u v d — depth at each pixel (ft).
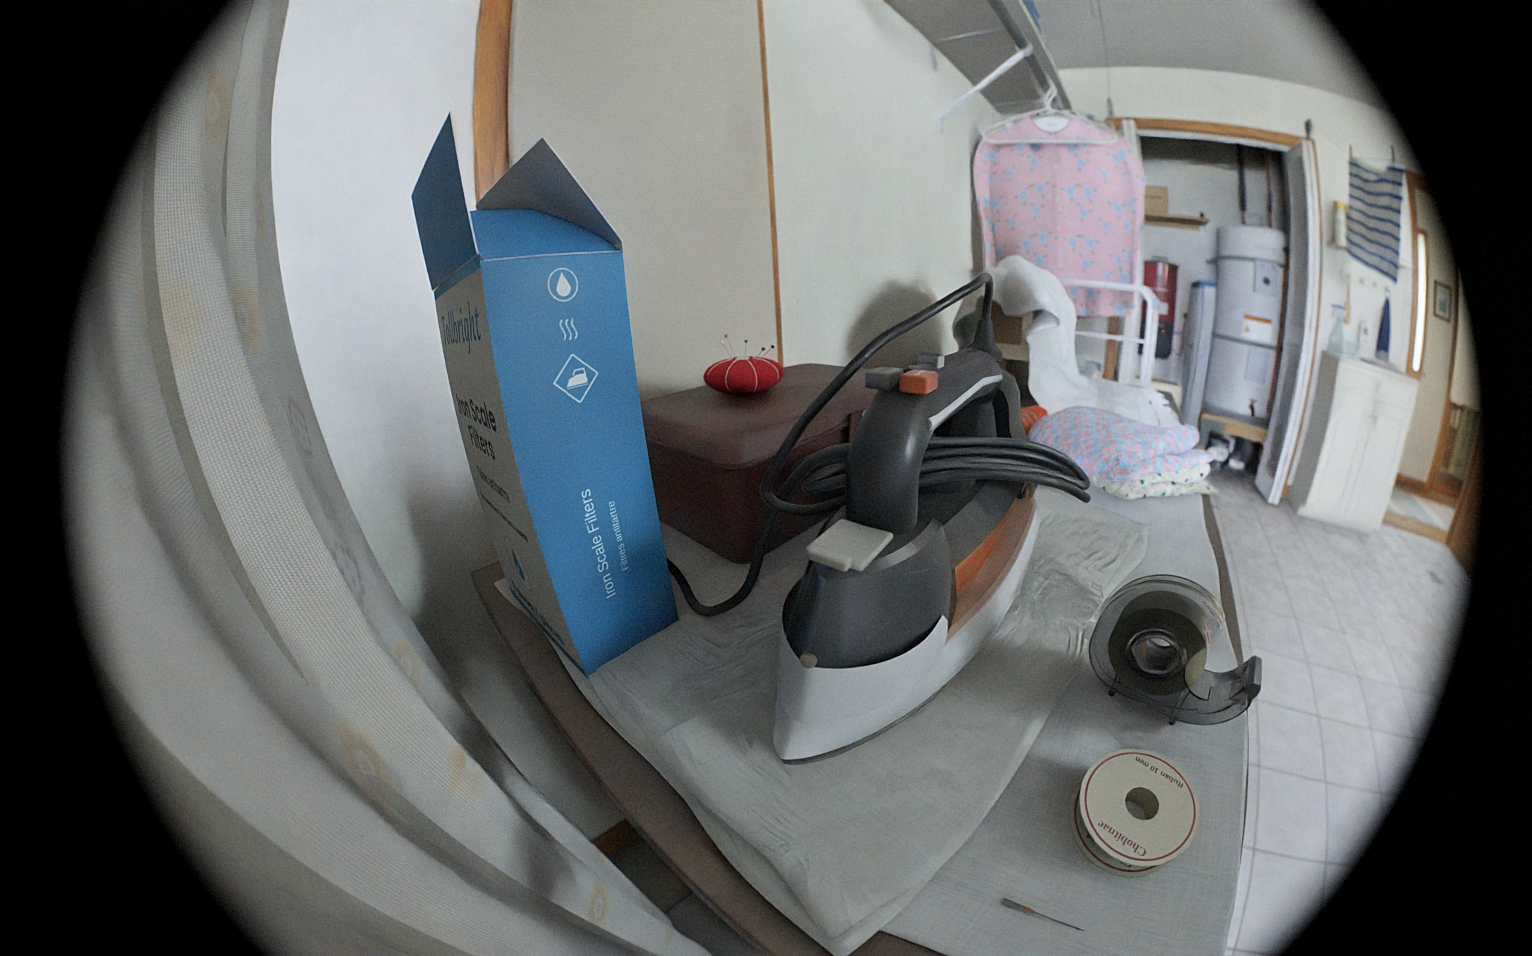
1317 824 0.959
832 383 0.803
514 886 0.494
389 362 1.092
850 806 0.516
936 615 0.641
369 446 1.090
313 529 0.373
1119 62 4.853
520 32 0.952
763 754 0.613
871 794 0.533
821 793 0.539
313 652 0.344
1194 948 0.173
